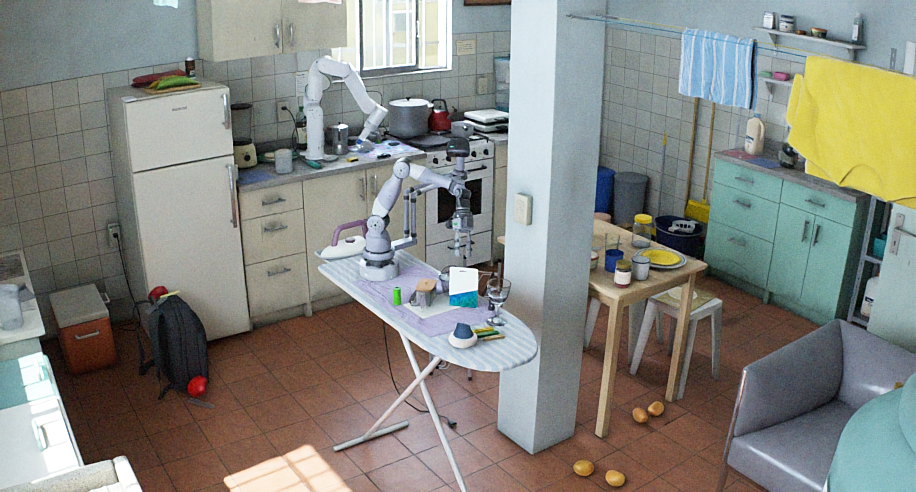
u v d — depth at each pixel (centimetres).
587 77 278.0
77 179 398.1
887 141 173.1
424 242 482.0
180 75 393.3
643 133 586.5
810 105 189.1
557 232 294.0
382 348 418.4
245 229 408.6
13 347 245.6
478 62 532.8
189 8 405.4
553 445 336.6
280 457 325.3
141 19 391.2
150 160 361.8
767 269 460.7
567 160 285.2
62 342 371.7
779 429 263.4
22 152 373.9
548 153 280.5
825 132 188.8
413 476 315.9
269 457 324.9
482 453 331.5
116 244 420.9
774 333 431.7
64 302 387.4
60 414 209.1
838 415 264.4
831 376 271.9
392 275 288.8
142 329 431.2
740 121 507.7
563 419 334.3
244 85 440.6
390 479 313.7
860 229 410.6
